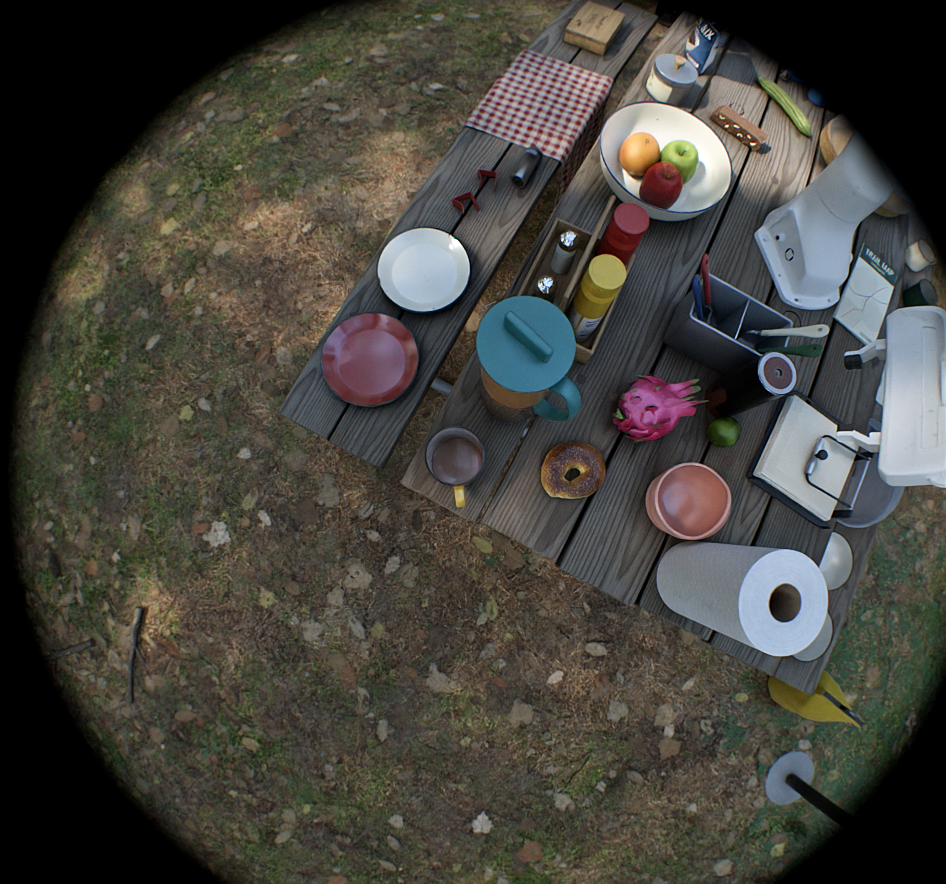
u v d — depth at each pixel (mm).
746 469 726
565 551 698
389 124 1575
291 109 1562
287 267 1489
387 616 1385
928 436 361
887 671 1460
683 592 604
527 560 1428
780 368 583
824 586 477
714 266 764
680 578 617
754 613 469
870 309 773
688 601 592
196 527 1375
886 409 399
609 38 1122
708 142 736
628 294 747
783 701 1336
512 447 707
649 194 726
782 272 762
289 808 1296
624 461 715
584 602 1423
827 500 703
